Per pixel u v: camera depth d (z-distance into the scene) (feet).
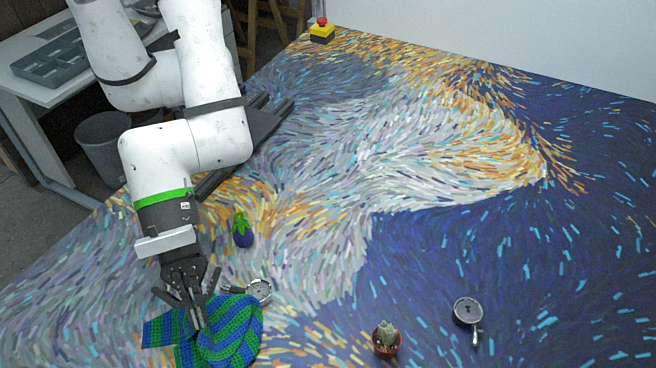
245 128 2.774
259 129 4.160
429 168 3.923
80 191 7.768
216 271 2.629
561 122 4.320
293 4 12.656
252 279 3.188
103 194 7.706
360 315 2.977
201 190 3.665
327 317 2.973
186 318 2.829
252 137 4.083
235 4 11.006
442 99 4.619
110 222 3.581
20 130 6.752
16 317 3.016
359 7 5.453
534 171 3.868
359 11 5.488
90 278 3.221
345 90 4.768
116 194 3.794
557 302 3.004
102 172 7.464
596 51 4.468
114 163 7.314
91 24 2.931
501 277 3.150
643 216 3.495
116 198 3.762
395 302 3.037
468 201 3.648
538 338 2.834
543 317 2.933
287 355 2.800
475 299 3.037
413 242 3.379
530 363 2.726
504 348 2.796
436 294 3.071
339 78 4.929
